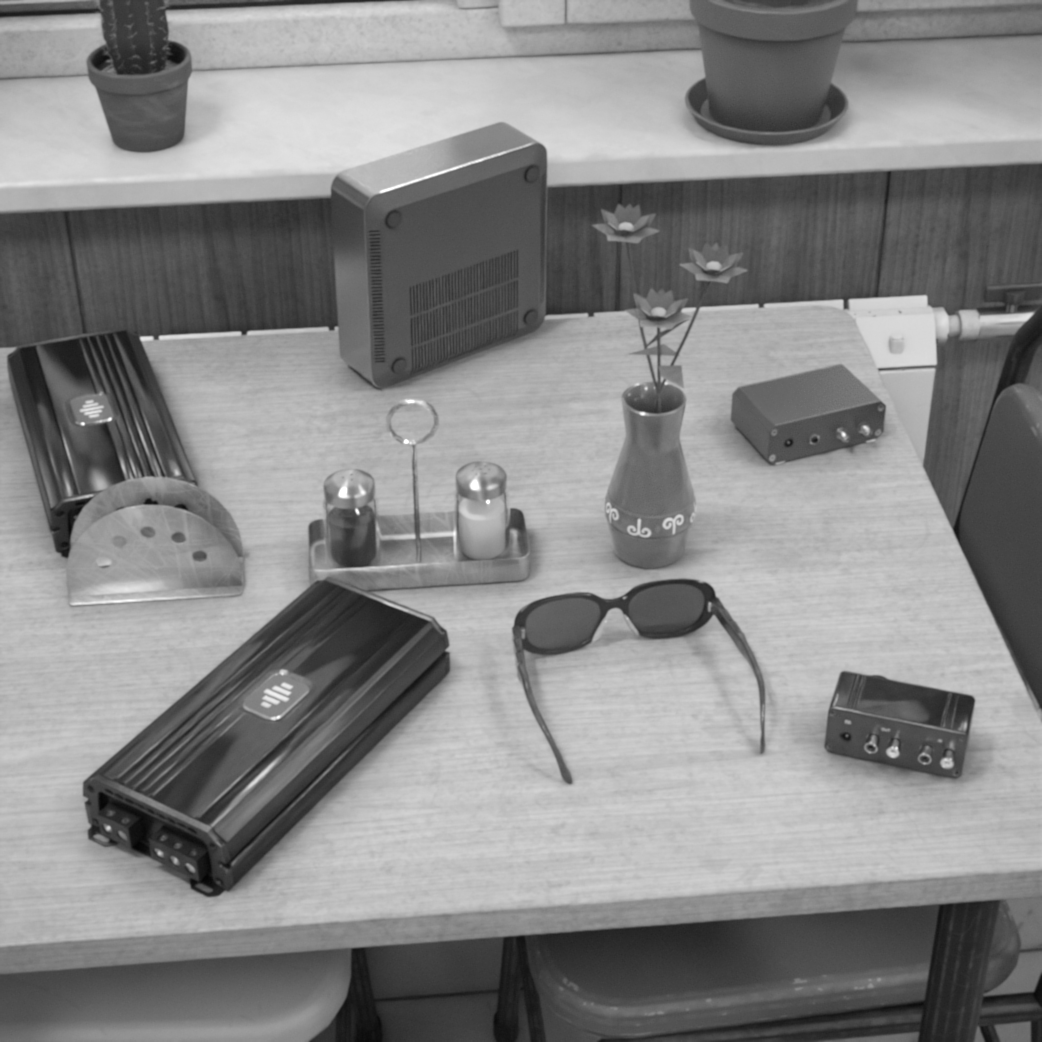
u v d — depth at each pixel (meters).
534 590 1.439
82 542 1.408
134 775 1.218
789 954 1.513
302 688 1.282
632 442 1.411
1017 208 1.907
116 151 1.747
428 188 1.586
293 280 1.880
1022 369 1.624
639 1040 1.497
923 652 1.378
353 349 1.662
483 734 1.312
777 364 1.695
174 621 1.413
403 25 1.883
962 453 2.066
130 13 1.677
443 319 1.661
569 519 1.511
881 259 1.926
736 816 1.247
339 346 1.682
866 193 1.883
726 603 1.424
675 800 1.259
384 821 1.246
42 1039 1.461
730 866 1.212
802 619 1.409
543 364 1.698
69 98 1.842
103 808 1.221
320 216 1.845
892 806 1.253
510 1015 2.025
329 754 1.252
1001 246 1.930
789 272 1.925
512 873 1.208
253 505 1.530
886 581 1.444
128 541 1.411
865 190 1.881
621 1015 1.475
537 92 1.844
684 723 1.319
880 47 1.926
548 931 1.199
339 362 1.703
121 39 1.692
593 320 1.759
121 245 1.843
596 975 1.498
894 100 1.823
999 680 1.352
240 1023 1.465
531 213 1.662
